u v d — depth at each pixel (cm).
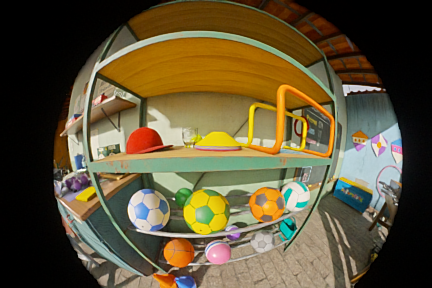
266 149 30.0
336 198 123.3
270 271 45.0
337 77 65.6
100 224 12.9
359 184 78.5
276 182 84.3
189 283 30.7
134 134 23.9
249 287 33.8
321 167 100.2
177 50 14.3
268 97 51.9
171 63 19.7
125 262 15.9
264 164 23.9
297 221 98.1
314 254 45.8
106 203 17.8
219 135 32.4
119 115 37.6
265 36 20.4
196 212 29.9
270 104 62.0
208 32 9.7
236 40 12.1
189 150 30.8
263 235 57.7
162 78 27.5
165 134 53.4
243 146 51.2
